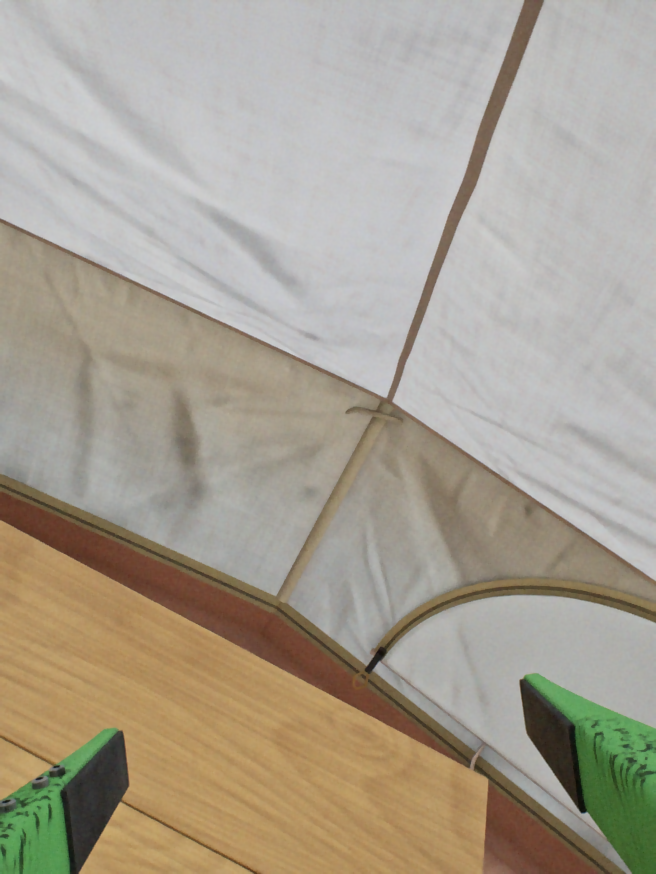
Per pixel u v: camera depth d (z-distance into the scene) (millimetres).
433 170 541
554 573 1092
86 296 1131
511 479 1059
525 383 743
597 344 585
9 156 810
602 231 475
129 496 1305
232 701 414
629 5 341
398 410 1137
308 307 887
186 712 396
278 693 431
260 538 1301
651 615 1033
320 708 435
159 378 1185
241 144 590
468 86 450
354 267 737
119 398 1212
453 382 885
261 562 1325
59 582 431
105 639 412
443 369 874
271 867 347
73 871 129
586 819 1167
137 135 632
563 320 594
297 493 1245
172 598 1389
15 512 1348
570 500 969
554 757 142
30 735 351
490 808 1260
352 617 1294
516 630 1132
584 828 1192
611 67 374
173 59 515
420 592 1215
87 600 428
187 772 368
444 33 416
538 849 1238
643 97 374
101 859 320
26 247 1105
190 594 1381
